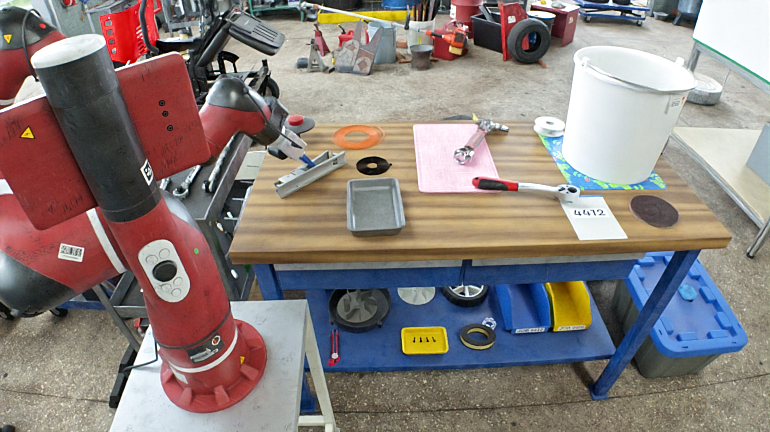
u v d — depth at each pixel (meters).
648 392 1.454
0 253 0.491
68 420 1.427
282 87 3.837
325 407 1.181
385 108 3.395
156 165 0.545
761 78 1.775
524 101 3.449
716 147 2.397
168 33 5.809
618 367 1.324
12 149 0.417
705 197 2.371
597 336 1.444
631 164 1.009
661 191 1.034
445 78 3.872
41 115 0.423
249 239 0.944
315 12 4.087
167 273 0.560
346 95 3.627
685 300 1.477
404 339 1.470
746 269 1.893
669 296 1.085
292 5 5.673
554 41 4.800
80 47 0.380
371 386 1.554
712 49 2.106
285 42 4.981
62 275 0.524
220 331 0.676
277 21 5.852
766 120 3.232
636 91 0.884
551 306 1.451
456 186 1.068
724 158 2.295
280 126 0.944
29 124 0.418
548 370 1.566
